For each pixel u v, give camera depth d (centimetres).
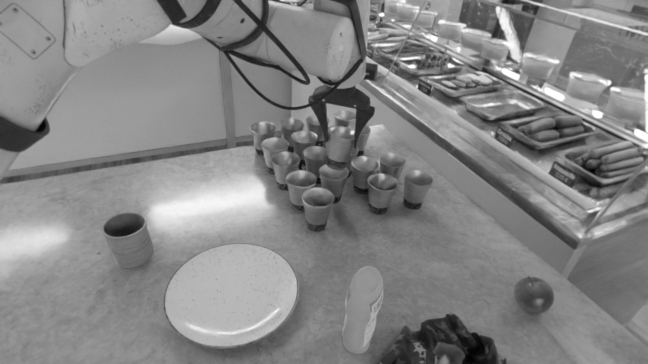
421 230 105.3
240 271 88.2
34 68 27.5
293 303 80.5
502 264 97.1
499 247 102.0
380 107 169.3
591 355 78.3
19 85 27.3
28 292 80.9
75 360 70.1
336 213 108.5
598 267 114.5
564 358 77.3
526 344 79.3
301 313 81.4
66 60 29.2
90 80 222.9
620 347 80.3
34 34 26.7
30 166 234.6
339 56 62.8
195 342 71.8
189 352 72.8
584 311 87.1
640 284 144.4
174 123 256.7
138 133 250.5
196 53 238.6
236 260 90.6
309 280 88.7
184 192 111.3
